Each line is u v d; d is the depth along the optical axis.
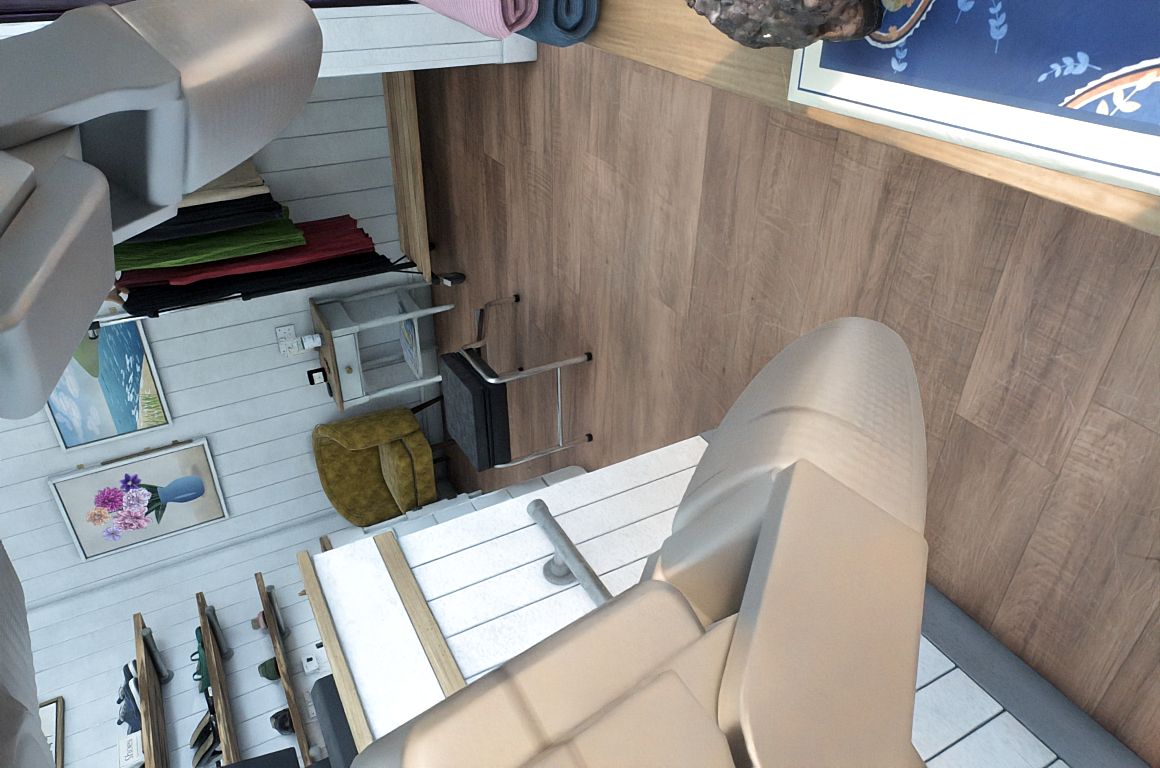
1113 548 1.172
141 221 0.109
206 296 3.067
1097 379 1.132
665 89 1.874
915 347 1.405
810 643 0.057
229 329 3.679
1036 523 1.276
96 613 3.853
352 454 4.250
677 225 1.967
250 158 3.271
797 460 0.066
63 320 0.087
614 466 1.797
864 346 0.082
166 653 3.663
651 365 2.252
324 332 3.558
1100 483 1.165
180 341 3.594
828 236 1.525
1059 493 1.227
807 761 0.052
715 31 0.519
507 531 1.610
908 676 0.059
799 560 0.060
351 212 3.697
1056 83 0.336
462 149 3.177
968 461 1.364
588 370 2.632
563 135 2.385
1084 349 1.138
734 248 1.790
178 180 0.108
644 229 2.108
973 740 1.235
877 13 0.398
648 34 0.585
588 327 2.553
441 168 3.465
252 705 3.443
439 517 2.604
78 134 0.090
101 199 0.086
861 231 1.450
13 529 3.631
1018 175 0.361
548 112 2.435
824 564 0.061
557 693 0.051
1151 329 1.051
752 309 1.786
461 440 2.639
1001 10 0.349
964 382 1.332
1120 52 0.312
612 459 2.635
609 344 2.451
